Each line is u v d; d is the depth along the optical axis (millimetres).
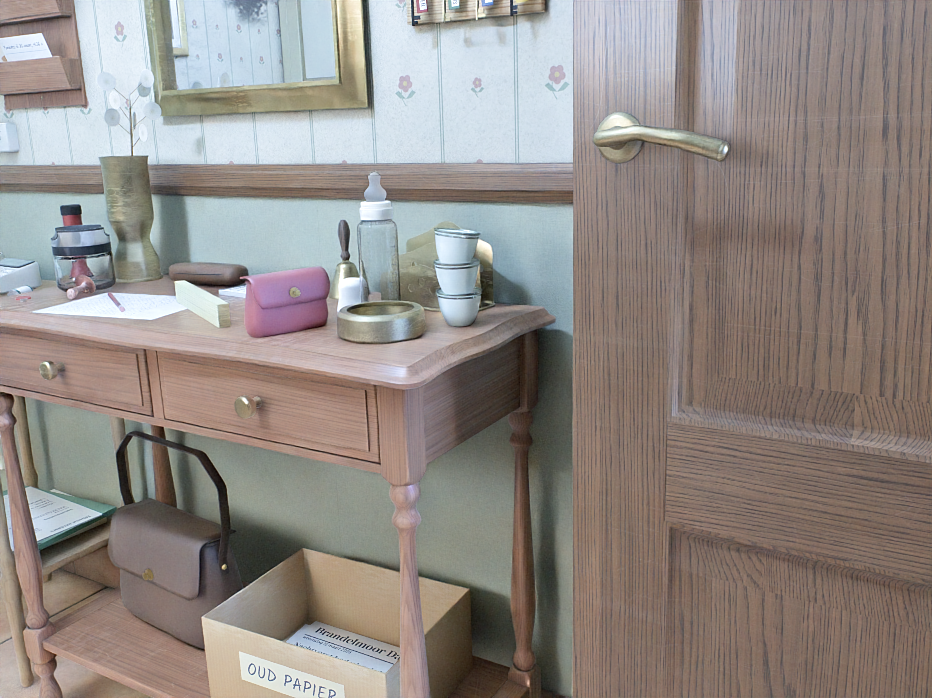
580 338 994
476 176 1348
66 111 1827
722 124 863
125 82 1717
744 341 897
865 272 820
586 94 926
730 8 835
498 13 1268
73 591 2120
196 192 1674
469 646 1472
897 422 839
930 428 825
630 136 838
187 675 1495
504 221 1356
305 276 1190
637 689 1058
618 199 933
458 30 1323
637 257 935
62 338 1359
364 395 1064
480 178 1345
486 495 1493
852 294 831
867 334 831
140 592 1630
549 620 1484
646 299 940
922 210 783
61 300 1478
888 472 845
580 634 1086
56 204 1914
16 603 1708
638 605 1031
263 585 1520
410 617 1121
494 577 1524
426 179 1395
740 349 901
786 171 838
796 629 935
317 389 1102
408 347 1094
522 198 1323
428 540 1582
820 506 888
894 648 883
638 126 833
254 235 1633
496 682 1451
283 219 1587
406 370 1009
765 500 918
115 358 1297
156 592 1598
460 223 1398
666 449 968
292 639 1550
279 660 1331
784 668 953
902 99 772
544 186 1293
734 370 909
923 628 864
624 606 1042
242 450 1784
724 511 946
